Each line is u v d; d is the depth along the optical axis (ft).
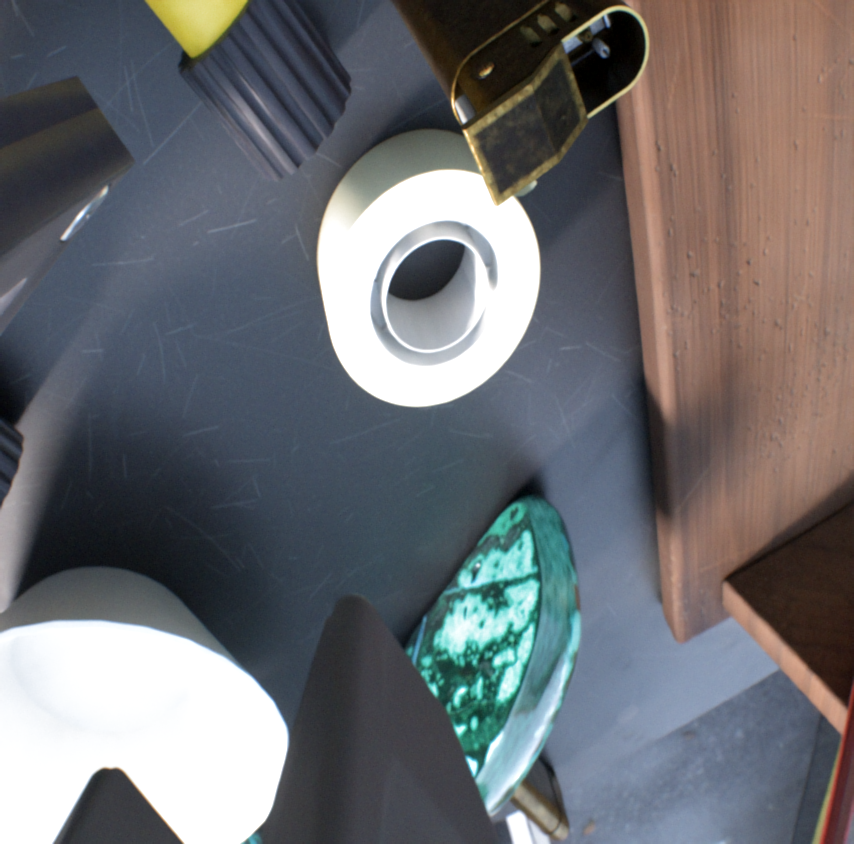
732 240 0.694
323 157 0.619
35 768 0.826
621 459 0.895
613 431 0.868
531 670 0.766
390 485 0.821
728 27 0.581
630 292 0.773
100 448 0.702
